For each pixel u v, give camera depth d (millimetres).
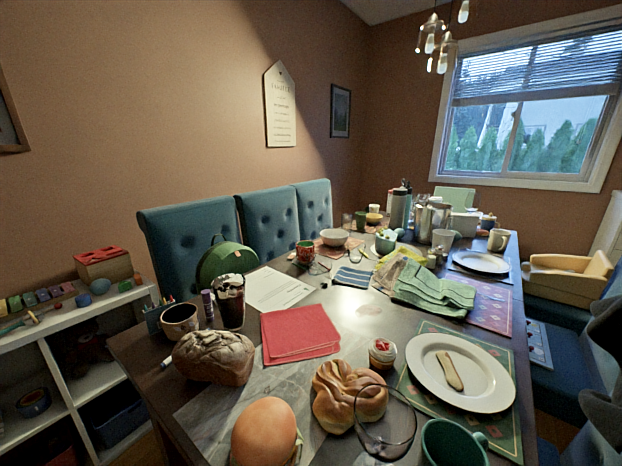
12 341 730
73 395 928
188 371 522
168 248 1036
